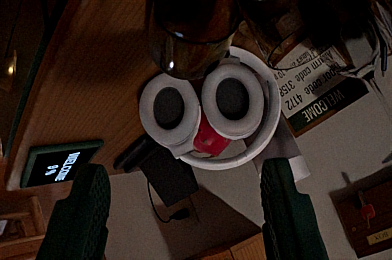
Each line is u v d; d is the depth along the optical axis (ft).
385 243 1.446
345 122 1.659
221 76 1.304
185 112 1.285
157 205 3.020
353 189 1.641
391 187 1.425
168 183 2.231
